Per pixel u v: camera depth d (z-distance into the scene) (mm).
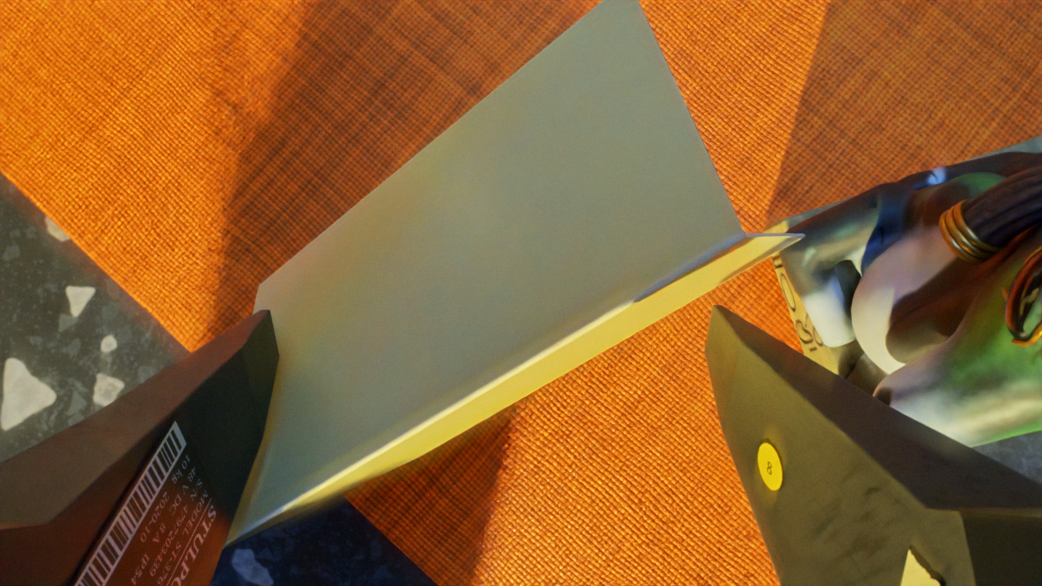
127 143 255
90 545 78
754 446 110
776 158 241
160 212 252
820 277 202
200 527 100
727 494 235
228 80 254
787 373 101
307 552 243
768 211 240
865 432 87
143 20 258
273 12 255
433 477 241
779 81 243
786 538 103
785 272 228
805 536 98
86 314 253
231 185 252
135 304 252
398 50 251
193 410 97
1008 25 240
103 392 251
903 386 135
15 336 254
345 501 243
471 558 238
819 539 94
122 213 253
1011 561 63
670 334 240
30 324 254
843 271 214
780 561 105
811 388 97
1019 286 113
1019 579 63
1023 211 134
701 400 238
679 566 234
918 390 132
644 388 239
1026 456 232
